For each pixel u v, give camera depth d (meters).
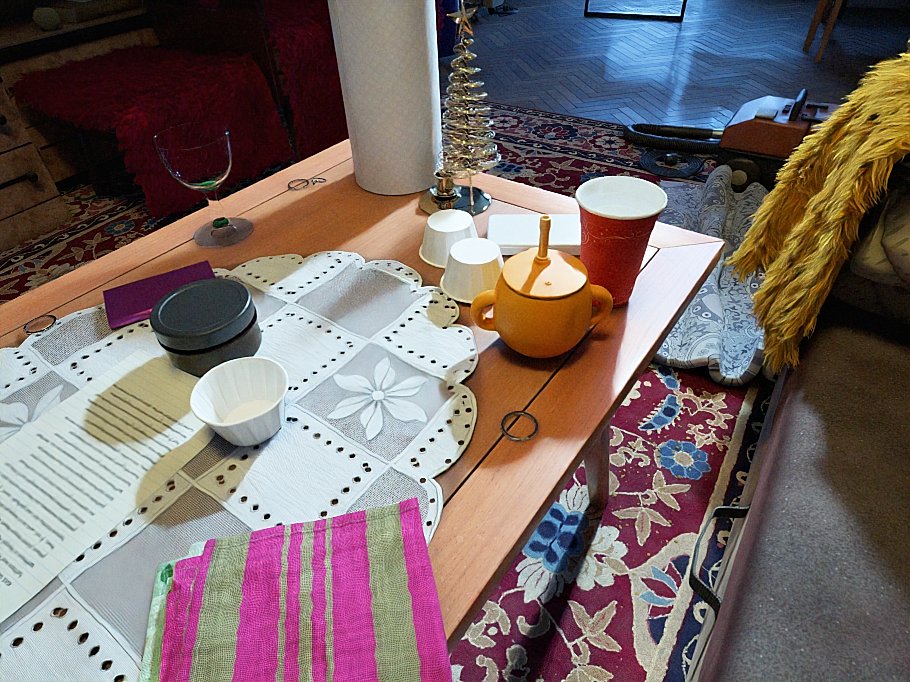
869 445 0.585
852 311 0.750
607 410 0.465
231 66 1.699
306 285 0.606
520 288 0.463
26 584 0.367
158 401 0.486
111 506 0.409
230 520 0.400
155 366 0.518
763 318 0.828
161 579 0.366
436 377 0.501
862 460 0.572
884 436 0.592
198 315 0.491
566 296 0.457
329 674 0.312
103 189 1.961
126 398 0.490
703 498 0.974
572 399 0.475
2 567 0.377
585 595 0.857
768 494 0.576
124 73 1.618
